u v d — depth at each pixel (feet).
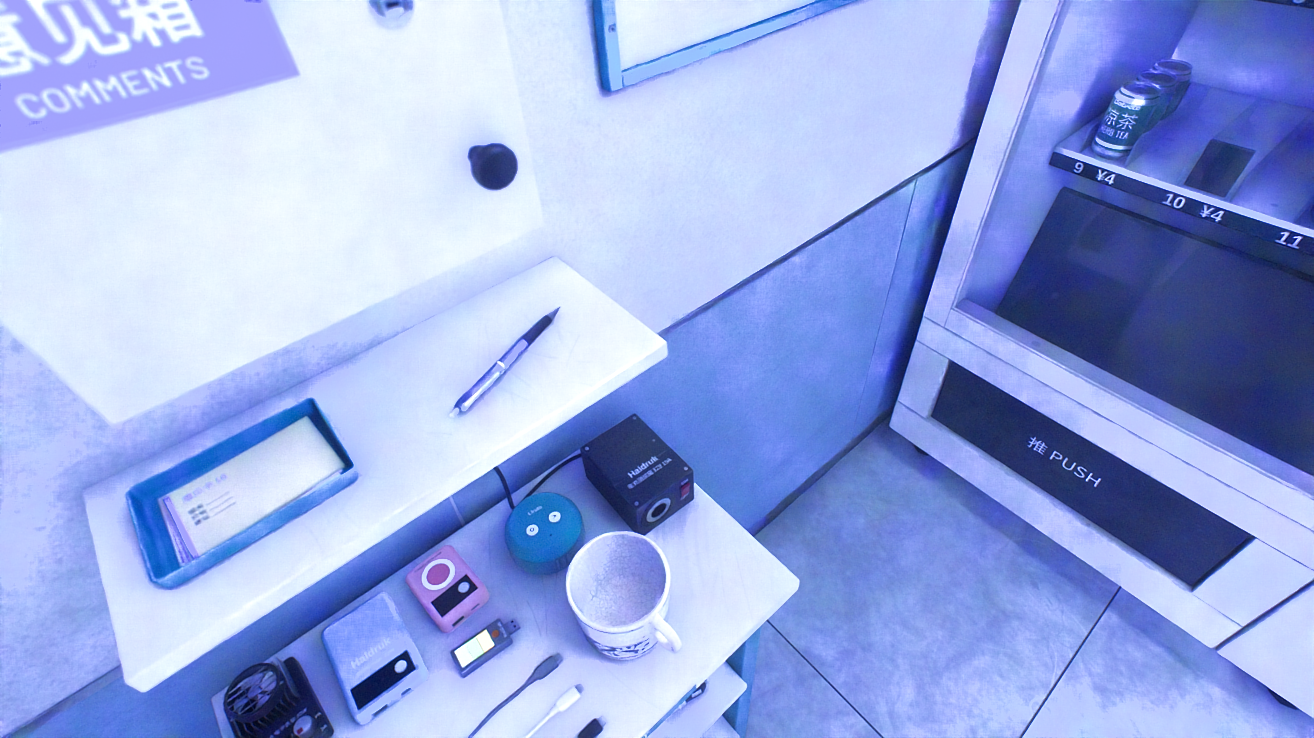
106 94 0.873
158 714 2.008
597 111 1.944
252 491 1.471
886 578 4.655
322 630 2.114
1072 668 4.188
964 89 3.468
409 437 1.599
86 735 1.880
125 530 1.439
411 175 1.208
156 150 0.937
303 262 1.157
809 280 3.391
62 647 1.698
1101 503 4.068
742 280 2.964
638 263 2.424
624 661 2.071
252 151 1.016
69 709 1.801
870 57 2.739
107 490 1.517
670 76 2.063
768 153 2.609
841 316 3.900
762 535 4.933
